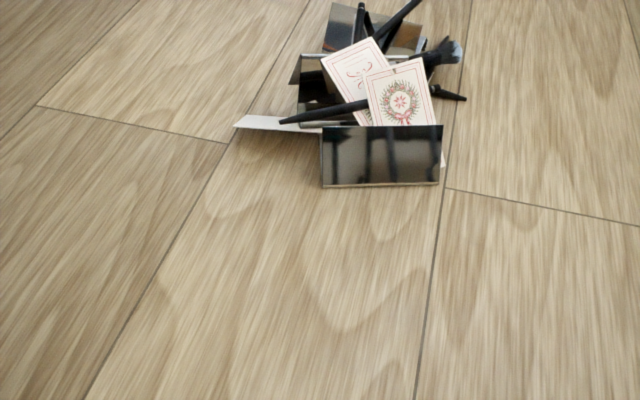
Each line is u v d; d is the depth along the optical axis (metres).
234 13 0.631
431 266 0.396
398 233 0.416
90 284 0.377
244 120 0.482
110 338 0.350
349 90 0.448
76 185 0.439
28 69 0.544
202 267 0.389
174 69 0.552
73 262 0.389
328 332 0.358
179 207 0.427
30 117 0.494
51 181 0.442
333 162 0.437
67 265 0.387
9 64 0.549
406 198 0.442
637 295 0.385
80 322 0.357
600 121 0.518
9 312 0.360
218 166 0.460
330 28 0.569
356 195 0.442
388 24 0.529
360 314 0.367
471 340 0.357
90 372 0.334
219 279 0.383
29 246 0.397
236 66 0.560
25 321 0.356
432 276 0.390
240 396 0.327
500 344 0.356
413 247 0.408
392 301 0.375
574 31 0.629
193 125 0.495
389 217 0.427
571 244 0.415
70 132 0.482
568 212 0.437
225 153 0.471
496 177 0.462
